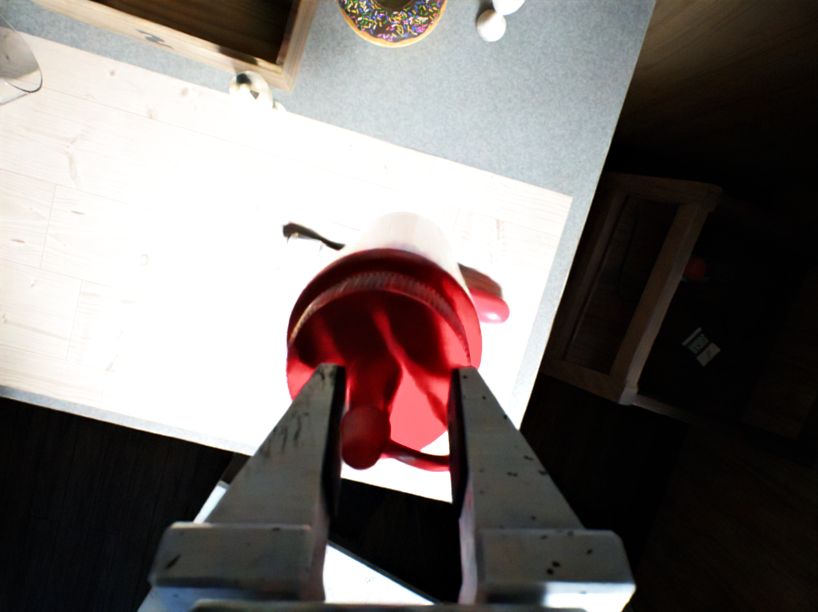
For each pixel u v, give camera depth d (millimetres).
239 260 528
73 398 539
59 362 533
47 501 1490
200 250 525
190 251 524
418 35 485
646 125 1132
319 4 499
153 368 539
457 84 516
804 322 1158
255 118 510
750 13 633
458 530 1574
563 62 519
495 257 542
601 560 98
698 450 1374
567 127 528
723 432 795
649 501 1504
